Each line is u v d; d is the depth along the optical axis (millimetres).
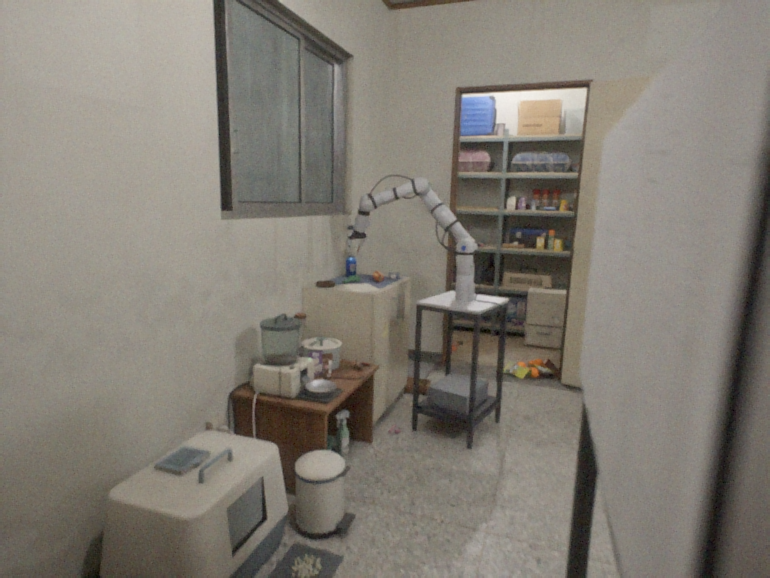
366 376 2310
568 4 3080
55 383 1338
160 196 1626
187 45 1685
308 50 2644
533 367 3536
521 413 2940
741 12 351
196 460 1581
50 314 1307
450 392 2582
